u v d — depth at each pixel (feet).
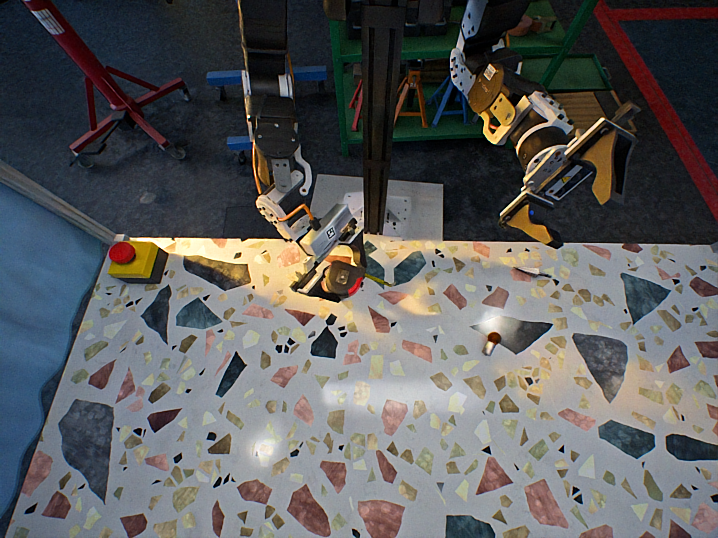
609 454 1.529
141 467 1.535
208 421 1.614
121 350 1.763
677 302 1.828
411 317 1.816
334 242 1.669
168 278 1.934
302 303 1.859
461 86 1.711
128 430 1.601
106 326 1.819
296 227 1.606
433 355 1.730
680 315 1.797
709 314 1.797
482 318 1.808
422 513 1.448
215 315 1.837
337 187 3.376
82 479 1.517
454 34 3.996
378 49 1.427
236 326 1.809
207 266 1.963
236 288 1.902
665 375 1.669
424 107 5.037
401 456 1.541
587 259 1.945
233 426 1.604
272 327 1.804
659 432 1.563
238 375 1.702
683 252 1.955
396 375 1.692
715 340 1.738
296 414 1.622
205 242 2.030
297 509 1.461
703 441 1.543
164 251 1.950
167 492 1.493
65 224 1.780
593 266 1.926
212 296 1.884
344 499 1.474
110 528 1.438
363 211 2.941
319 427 1.597
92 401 1.658
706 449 1.529
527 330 1.777
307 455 1.548
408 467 1.522
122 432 1.598
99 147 4.619
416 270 1.932
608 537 1.399
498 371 1.692
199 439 1.582
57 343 1.706
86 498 1.486
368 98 1.702
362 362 1.721
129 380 1.699
